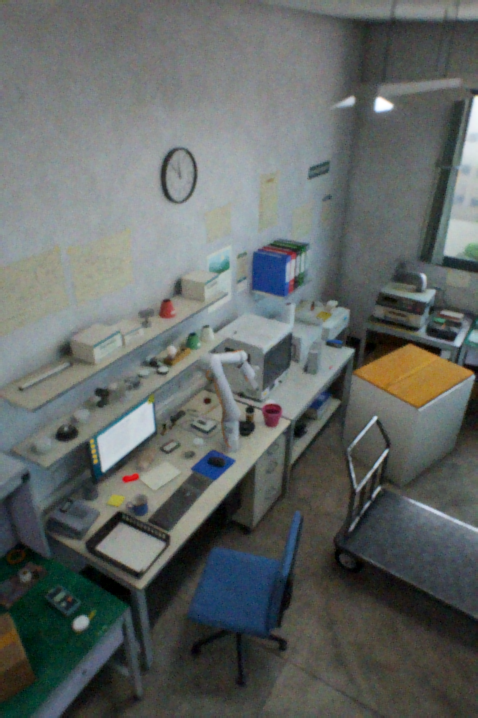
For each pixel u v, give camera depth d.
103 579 3.106
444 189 4.835
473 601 2.951
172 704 2.718
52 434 2.605
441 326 4.915
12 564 2.541
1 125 2.014
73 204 2.417
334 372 4.181
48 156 2.231
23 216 2.209
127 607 2.359
